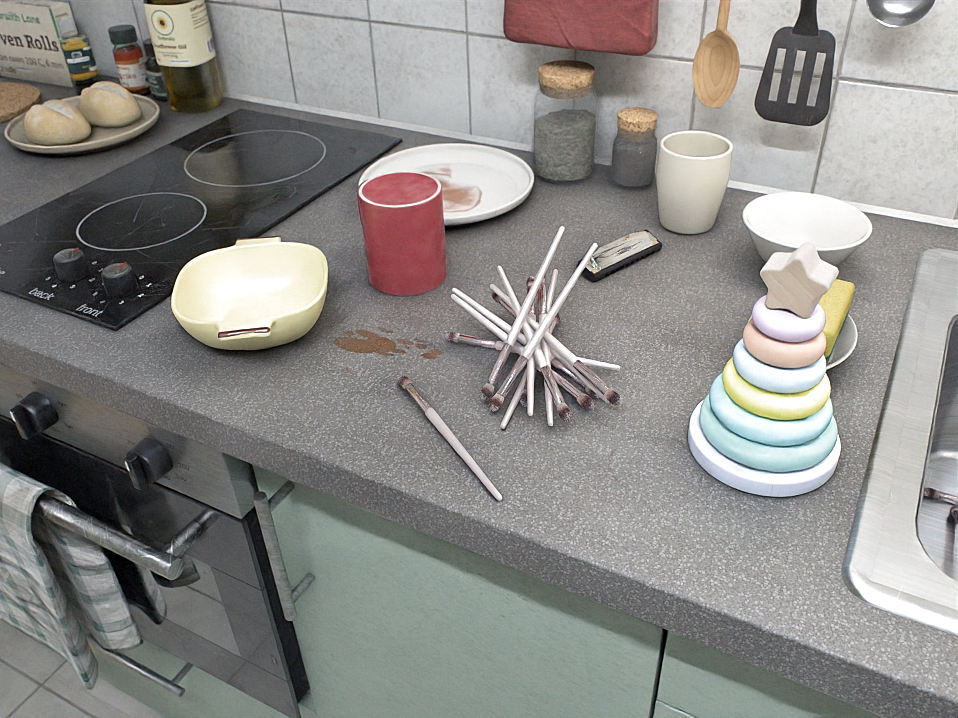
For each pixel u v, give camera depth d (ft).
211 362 2.507
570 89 3.188
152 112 4.111
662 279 2.800
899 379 2.318
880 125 2.973
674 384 2.353
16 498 2.897
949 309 2.592
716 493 2.015
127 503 2.988
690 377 2.376
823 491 2.009
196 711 4.115
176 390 2.404
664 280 2.795
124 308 2.726
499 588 2.316
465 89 3.696
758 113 3.009
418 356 2.498
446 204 3.254
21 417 2.794
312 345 2.561
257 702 3.658
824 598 1.765
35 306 2.791
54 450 3.043
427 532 2.103
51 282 2.874
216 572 2.943
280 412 2.310
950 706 1.586
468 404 2.312
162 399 2.379
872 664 1.639
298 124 3.979
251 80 4.261
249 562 2.778
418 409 2.302
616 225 3.114
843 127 3.035
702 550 1.878
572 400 2.311
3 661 5.171
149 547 2.715
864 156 3.054
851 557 1.834
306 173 3.527
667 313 2.638
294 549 2.755
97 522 2.810
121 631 3.451
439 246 2.733
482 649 2.531
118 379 2.454
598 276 2.784
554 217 3.181
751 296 2.700
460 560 2.333
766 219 2.827
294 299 2.721
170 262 2.959
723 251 2.936
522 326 2.346
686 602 1.783
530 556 1.955
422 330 2.606
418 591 2.527
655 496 2.014
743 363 1.948
